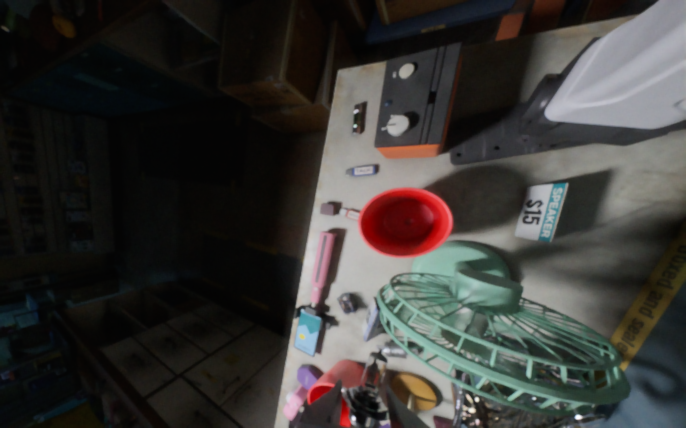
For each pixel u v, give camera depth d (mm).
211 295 2094
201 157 1886
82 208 2747
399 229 364
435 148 276
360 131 382
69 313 1639
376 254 397
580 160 259
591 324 273
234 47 862
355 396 205
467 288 184
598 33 240
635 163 239
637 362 229
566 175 266
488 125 288
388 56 1072
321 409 165
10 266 2397
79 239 2629
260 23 788
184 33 1196
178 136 2008
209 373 1202
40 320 4803
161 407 996
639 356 229
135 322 1593
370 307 407
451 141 311
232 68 882
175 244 2295
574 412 135
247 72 846
